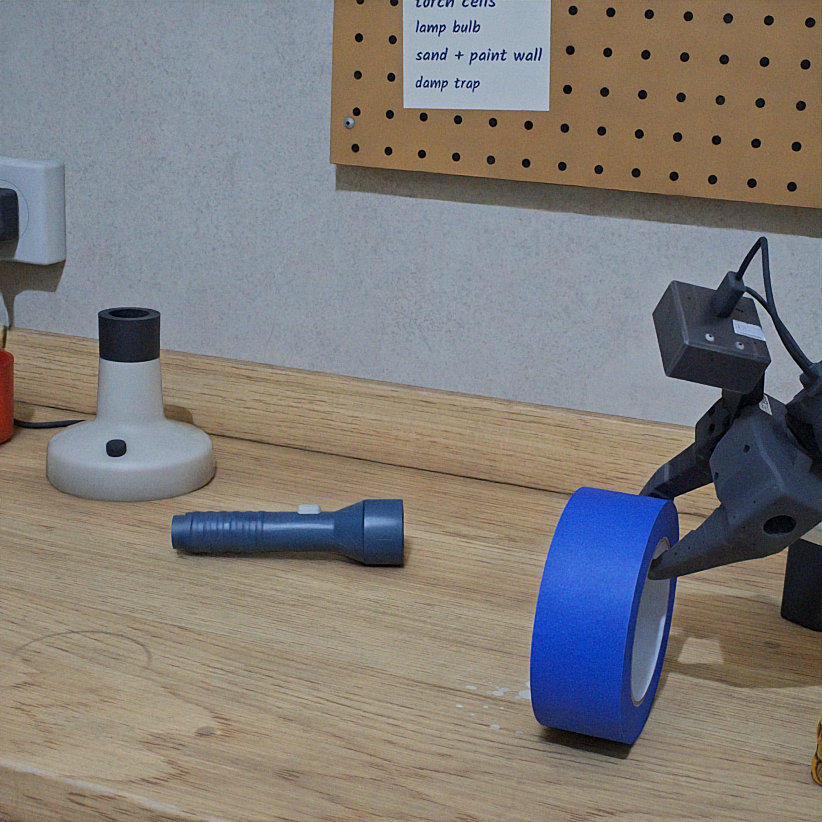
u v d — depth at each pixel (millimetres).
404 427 1097
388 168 1046
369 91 1037
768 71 933
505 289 1060
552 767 688
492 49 996
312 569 907
